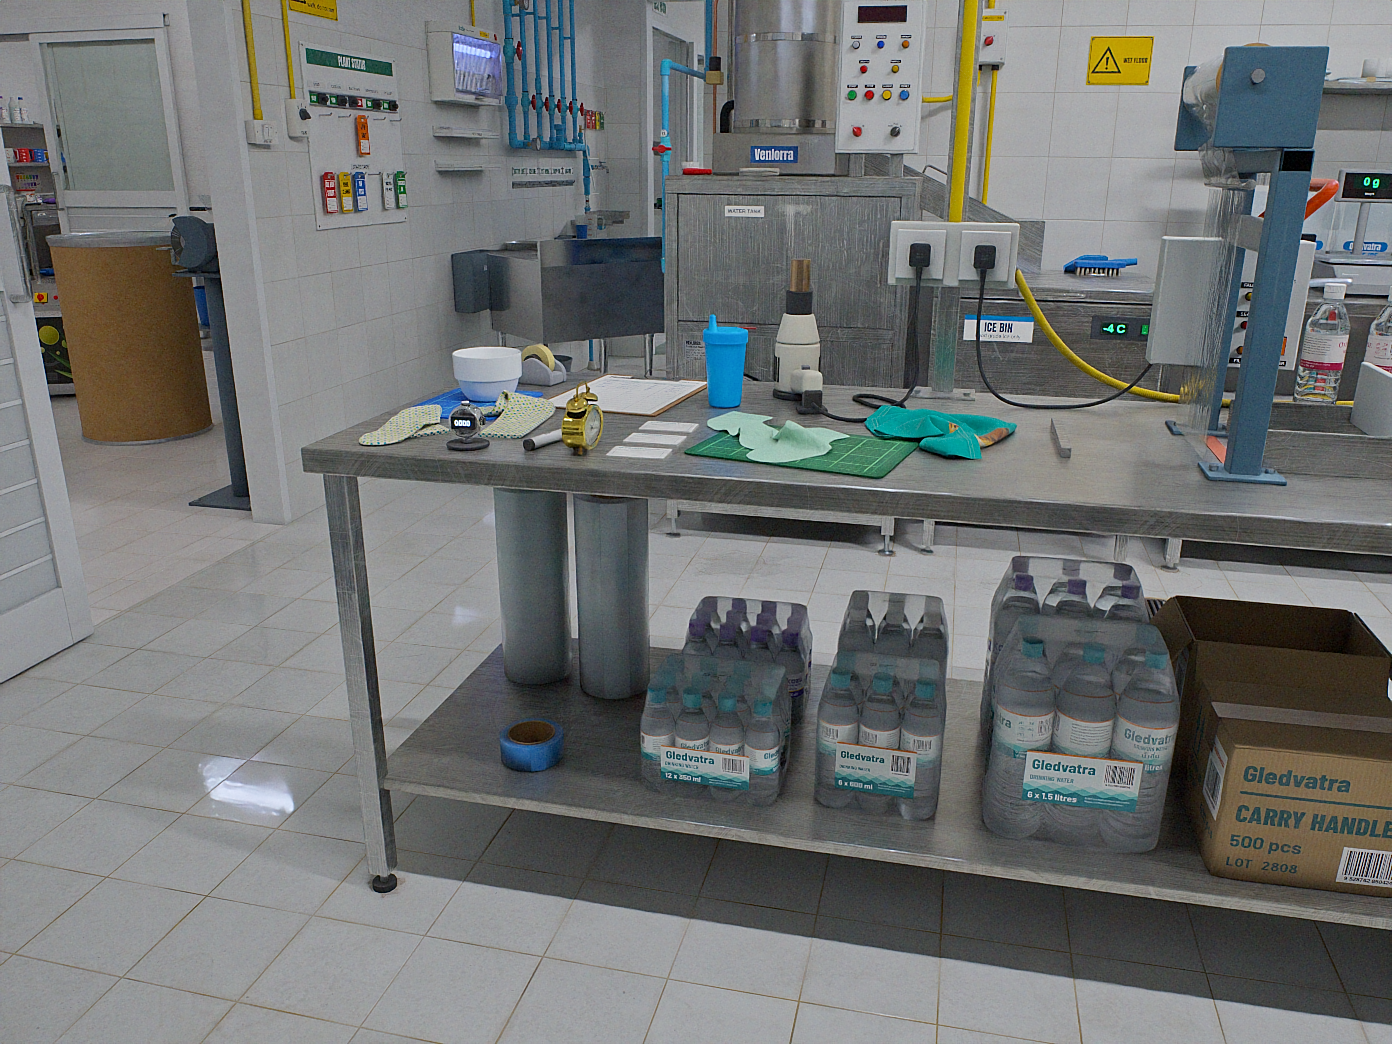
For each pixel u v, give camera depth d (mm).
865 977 1675
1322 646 1902
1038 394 3251
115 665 2693
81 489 4148
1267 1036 1557
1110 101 3574
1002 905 1841
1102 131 3608
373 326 4217
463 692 2101
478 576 3299
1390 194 3229
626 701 2072
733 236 3293
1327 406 1650
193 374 4925
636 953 1723
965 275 1877
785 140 3319
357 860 1947
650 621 2984
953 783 1802
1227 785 1513
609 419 1778
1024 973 1684
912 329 3775
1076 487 1420
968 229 1860
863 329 3290
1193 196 3607
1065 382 3222
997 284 1878
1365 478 1473
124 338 4657
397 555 3471
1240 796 1513
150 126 7373
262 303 3521
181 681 2613
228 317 3541
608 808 1726
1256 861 1538
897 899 1855
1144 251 3696
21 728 2386
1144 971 1687
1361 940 1753
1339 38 3367
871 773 1683
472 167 4741
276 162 3533
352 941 1742
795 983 1662
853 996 1636
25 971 1662
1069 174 3674
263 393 3601
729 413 1815
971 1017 1595
